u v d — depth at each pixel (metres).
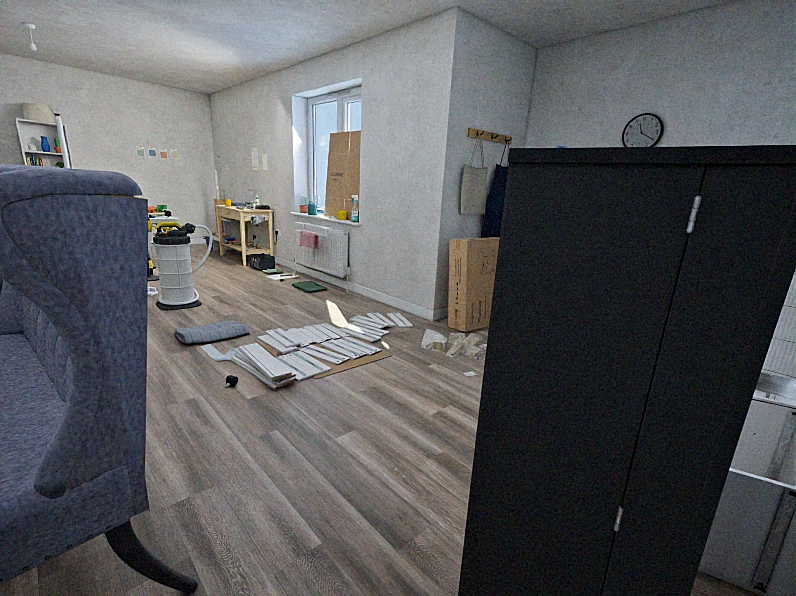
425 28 3.136
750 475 1.178
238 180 6.200
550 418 0.689
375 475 1.624
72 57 4.914
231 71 5.036
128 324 0.863
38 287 0.744
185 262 3.498
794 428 1.583
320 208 5.017
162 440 1.773
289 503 1.463
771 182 0.485
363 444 1.813
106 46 4.378
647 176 0.546
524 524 0.760
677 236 0.543
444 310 3.619
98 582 1.159
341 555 1.271
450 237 3.459
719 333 0.541
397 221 3.699
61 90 5.351
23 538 0.811
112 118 5.757
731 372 0.544
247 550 1.273
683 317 0.558
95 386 0.845
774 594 1.218
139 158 6.071
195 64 4.830
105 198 0.786
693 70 2.871
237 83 5.650
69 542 0.874
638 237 0.566
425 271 3.531
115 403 0.880
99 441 0.874
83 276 0.788
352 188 4.318
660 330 0.576
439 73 3.101
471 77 3.170
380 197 3.824
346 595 1.151
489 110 3.410
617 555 0.679
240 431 1.861
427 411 2.108
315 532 1.349
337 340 2.943
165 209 3.895
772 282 0.503
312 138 4.919
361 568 1.232
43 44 4.481
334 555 1.270
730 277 0.523
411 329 3.314
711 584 1.255
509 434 0.736
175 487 1.513
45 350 1.321
